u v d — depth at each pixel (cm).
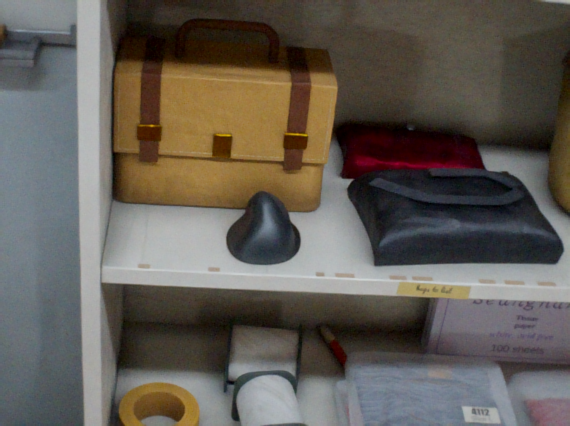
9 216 146.3
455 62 131.9
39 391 165.8
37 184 143.5
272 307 153.3
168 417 135.7
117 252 106.8
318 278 106.5
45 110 137.0
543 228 110.9
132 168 112.9
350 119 135.9
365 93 133.8
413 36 129.6
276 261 107.6
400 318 155.9
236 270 106.1
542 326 149.6
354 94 133.8
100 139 96.5
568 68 114.6
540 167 134.2
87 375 111.9
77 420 170.0
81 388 165.9
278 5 126.2
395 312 155.2
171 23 126.8
